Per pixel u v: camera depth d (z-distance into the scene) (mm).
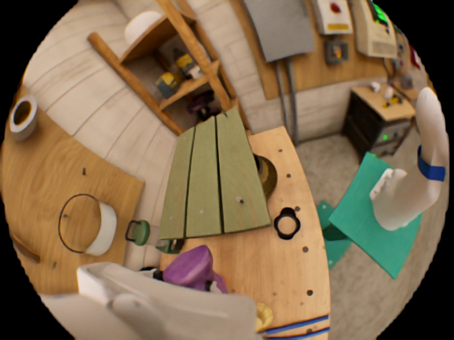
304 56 652
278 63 732
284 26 448
